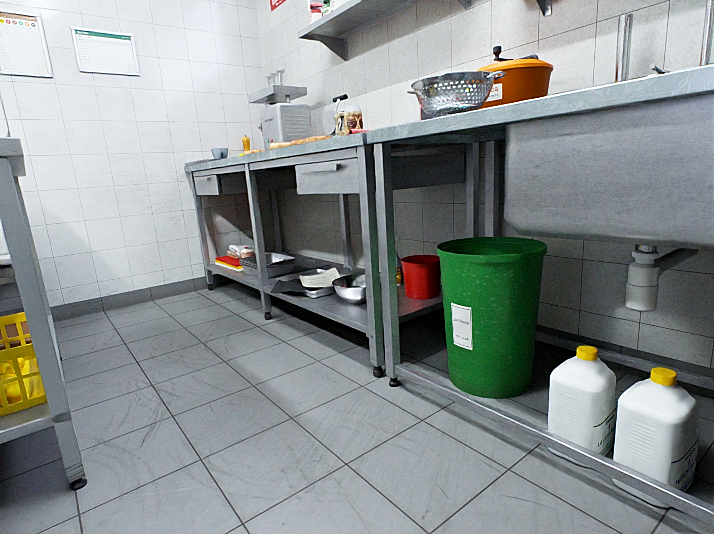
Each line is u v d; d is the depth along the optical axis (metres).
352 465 1.129
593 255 1.520
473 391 1.423
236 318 2.412
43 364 1.025
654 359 1.425
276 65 2.998
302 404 1.450
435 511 0.959
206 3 2.864
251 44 3.090
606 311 1.521
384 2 1.965
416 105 2.043
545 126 0.932
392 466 1.115
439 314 2.186
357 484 1.059
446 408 1.364
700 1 1.165
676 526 0.877
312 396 1.498
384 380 1.576
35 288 0.994
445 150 1.865
